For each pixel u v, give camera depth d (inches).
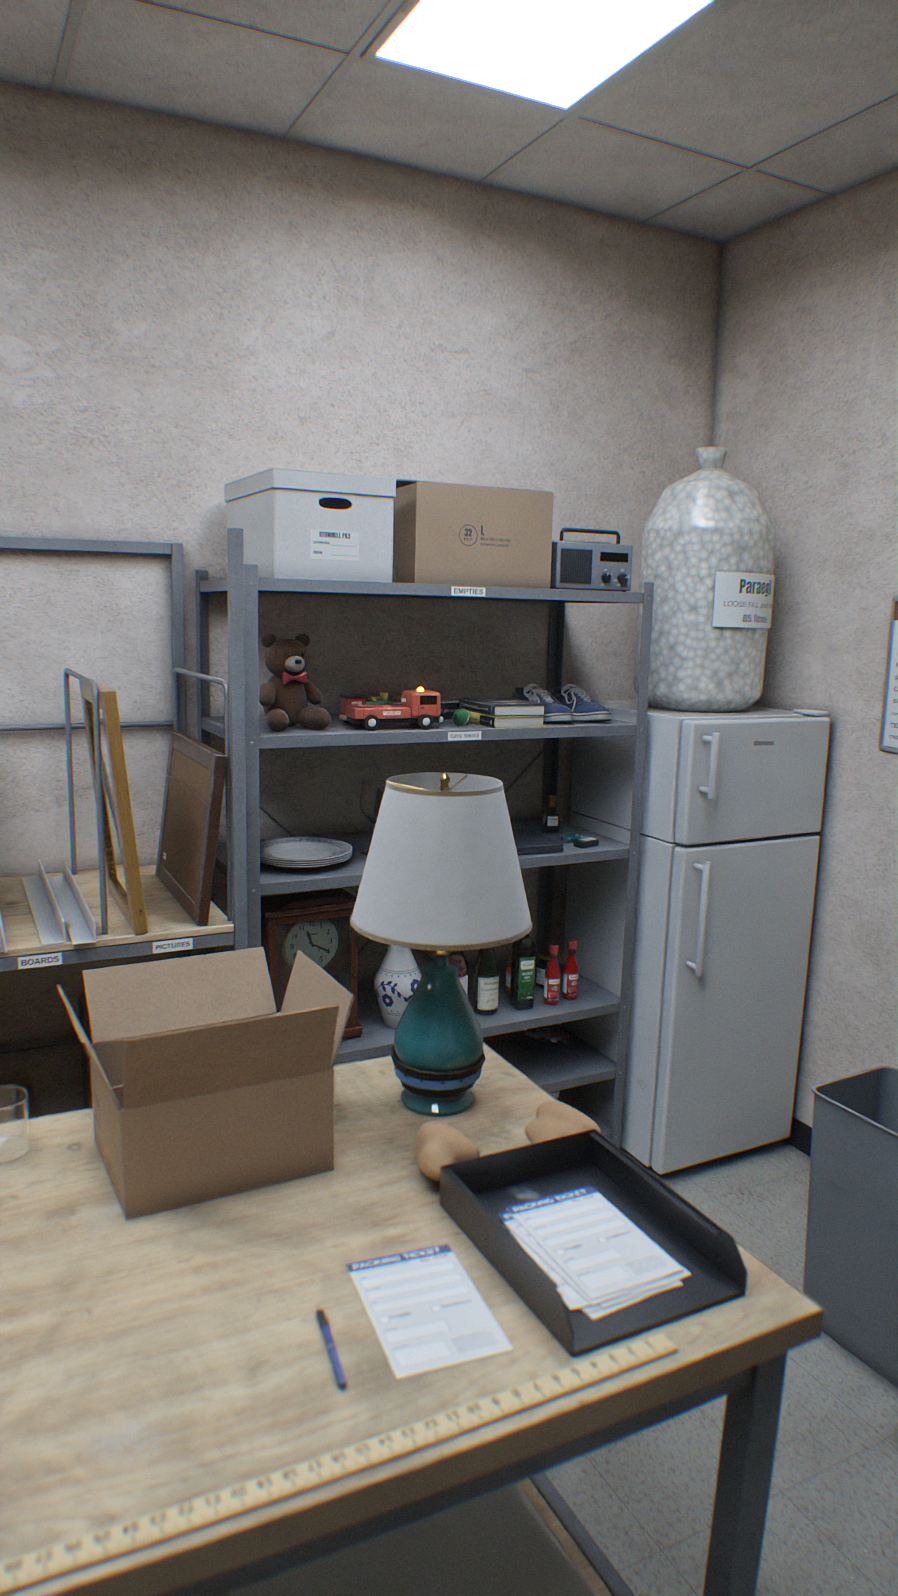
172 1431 39.75
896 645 113.99
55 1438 39.07
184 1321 46.28
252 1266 50.53
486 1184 57.37
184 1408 41.00
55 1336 44.87
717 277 135.07
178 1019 63.61
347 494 99.20
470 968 134.19
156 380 105.93
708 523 116.42
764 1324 46.96
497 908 62.21
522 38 86.47
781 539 128.93
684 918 116.92
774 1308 48.11
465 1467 39.55
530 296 123.36
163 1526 35.10
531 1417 41.11
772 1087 128.68
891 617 114.16
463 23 84.34
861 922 121.12
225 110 100.95
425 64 91.26
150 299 104.21
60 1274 49.25
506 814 64.23
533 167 113.28
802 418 124.32
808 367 122.83
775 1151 131.62
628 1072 127.18
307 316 111.78
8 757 105.88
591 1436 44.40
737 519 116.62
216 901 118.83
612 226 126.70
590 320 127.61
